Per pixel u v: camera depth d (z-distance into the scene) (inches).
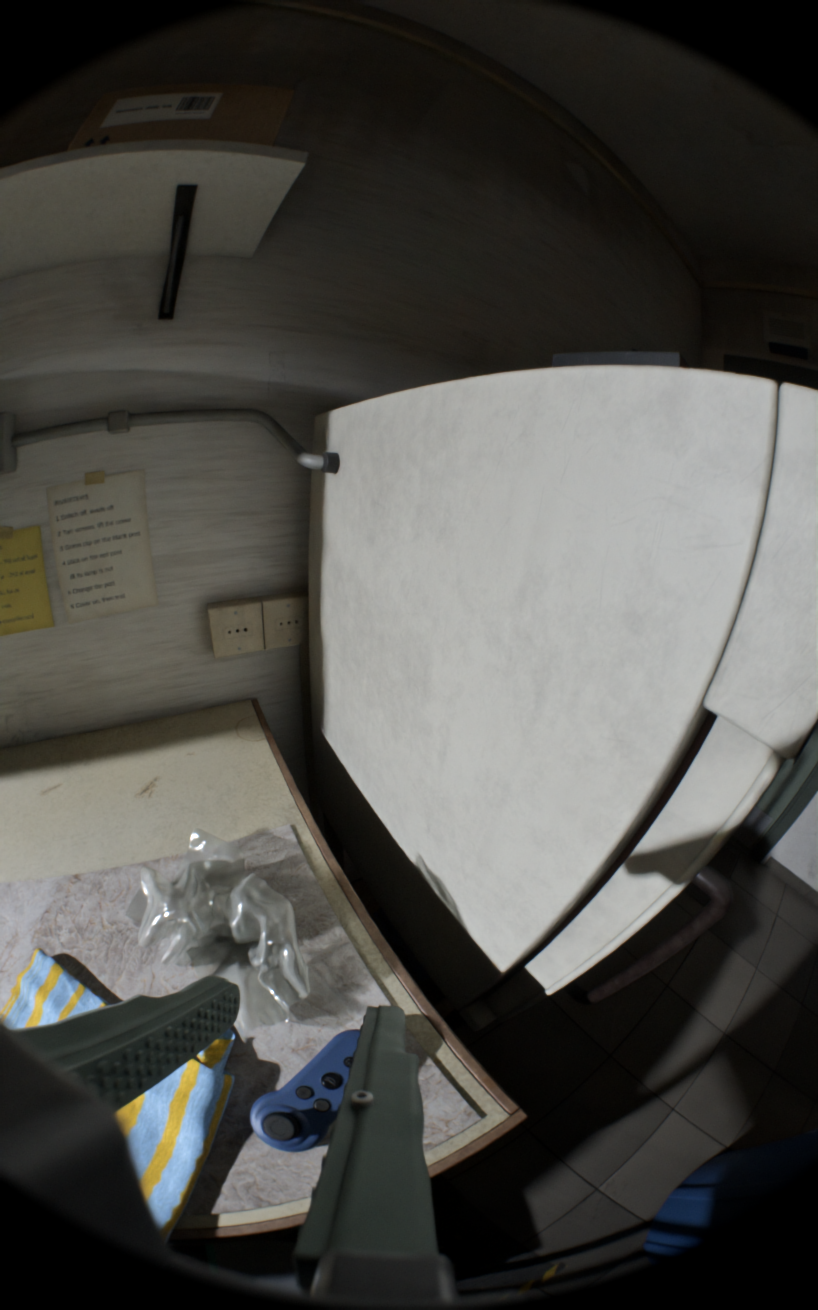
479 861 11.94
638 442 5.50
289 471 20.46
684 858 6.59
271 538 21.71
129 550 17.17
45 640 15.90
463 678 11.31
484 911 12.07
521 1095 19.28
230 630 21.53
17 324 7.43
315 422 18.04
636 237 22.72
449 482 10.27
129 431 14.51
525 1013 29.05
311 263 14.44
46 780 14.59
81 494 14.35
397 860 18.15
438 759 13.20
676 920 37.47
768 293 22.58
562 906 8.73
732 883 40.77
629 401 5.36
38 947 6.92
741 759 5.50
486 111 8.86
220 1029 2.49
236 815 16.18
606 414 5.86
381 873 20.70
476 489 9.43
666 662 5.95
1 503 11.58
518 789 9.90
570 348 26.43
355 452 14.74
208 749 19.93
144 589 18.48
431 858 14.92
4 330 7.08
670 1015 24.30
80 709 18.58
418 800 15.01
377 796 18.72
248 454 18.73
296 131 7.48
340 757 22.65
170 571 19.11
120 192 4.14
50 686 16.89
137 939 9.28
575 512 7.11
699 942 32.99
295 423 19.28
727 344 34.41
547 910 9.24
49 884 9.61
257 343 15.81
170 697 22.05
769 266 18.99
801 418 2.81
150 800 15.75
